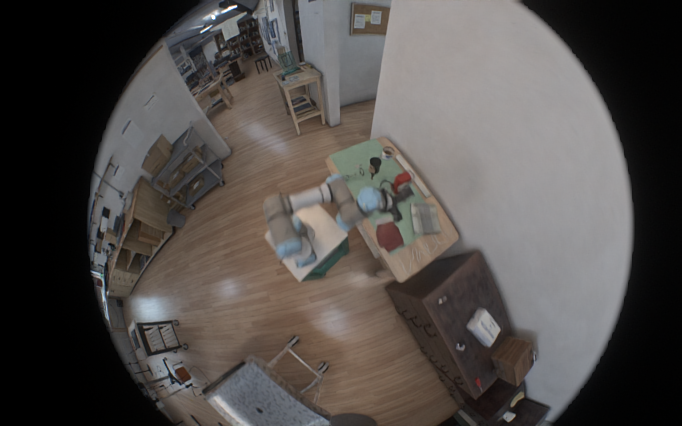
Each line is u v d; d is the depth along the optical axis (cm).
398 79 64.3
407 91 65.6
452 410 96.8
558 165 22.0
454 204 82.0
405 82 62.2
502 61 19.0
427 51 39.1
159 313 94.8
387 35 45.2
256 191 166.8
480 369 53.0
